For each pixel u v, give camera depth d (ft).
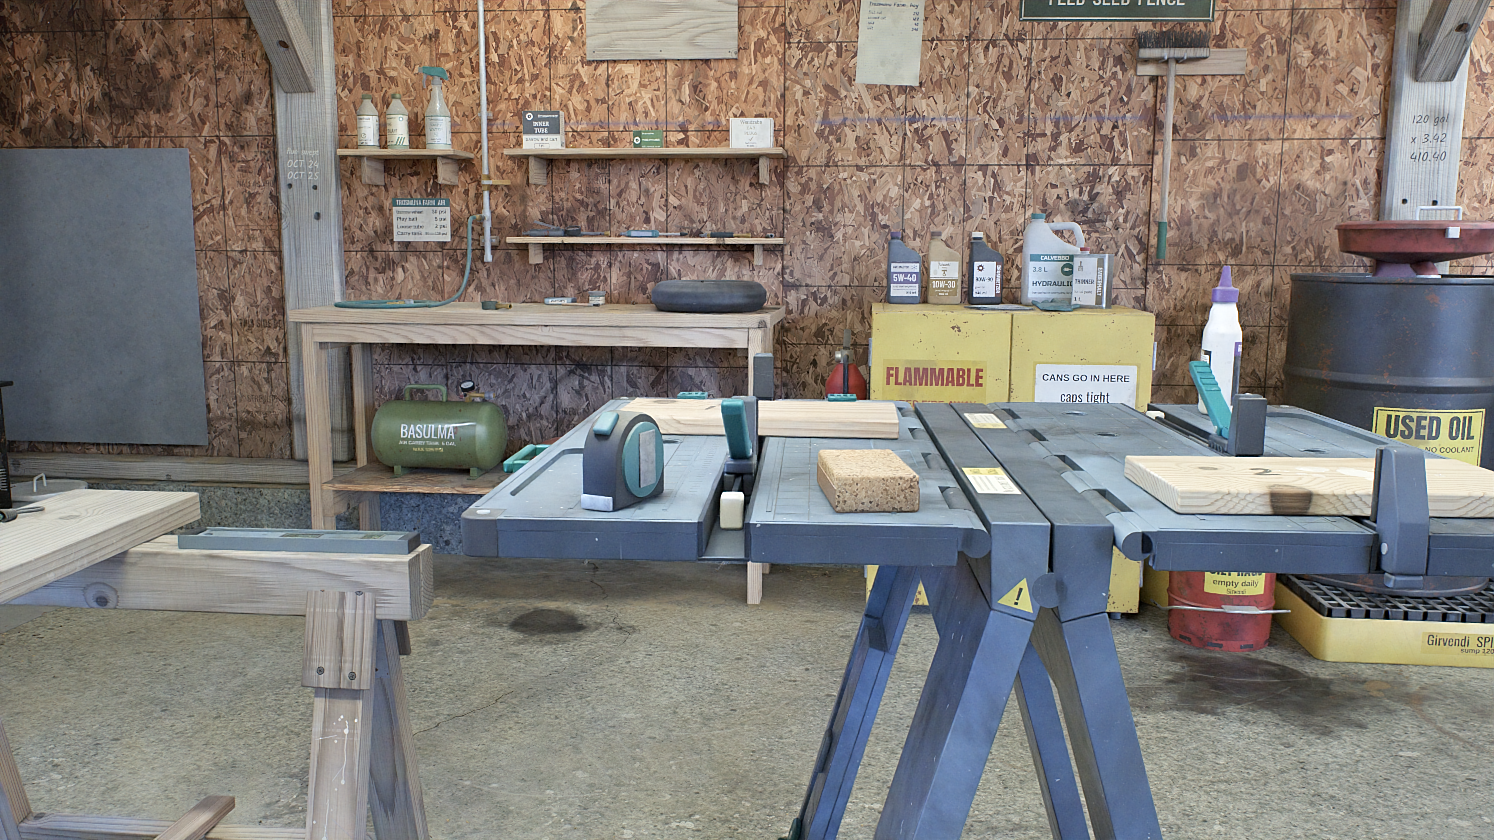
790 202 12.896
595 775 7.925
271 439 14.000
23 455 14.165
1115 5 12.213
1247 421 3.504
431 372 13.652
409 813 5.258
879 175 12.747
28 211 13.794
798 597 11.956
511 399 13.595
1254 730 8.718
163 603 4.800
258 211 13.584
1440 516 2.766
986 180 12.631
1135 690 9.493
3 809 5.523
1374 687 9.584
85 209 13.713
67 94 13.621
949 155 12.634
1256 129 12.253
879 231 12.839
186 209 13.577
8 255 13.907
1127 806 2.795
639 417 2.855
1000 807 7.502
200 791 7.666
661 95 12.875
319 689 4.712
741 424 3.003
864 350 13.056
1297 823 7.313
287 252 13.413
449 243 13.393
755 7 12.623
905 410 4.588
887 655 4.481
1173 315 12.633
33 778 7.840
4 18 13.564
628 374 13.397
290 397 13.727
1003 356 10.846
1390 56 12.004
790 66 12.674
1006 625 2.743
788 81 12.701
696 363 13.291
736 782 7.832
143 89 13.512
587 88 12.952
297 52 12.684
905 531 2.672
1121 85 12.333
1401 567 2.572
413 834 5.305
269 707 9.058
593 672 9.832
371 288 13.576
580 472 3.373
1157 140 12.377
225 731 8.609
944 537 2.669
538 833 7.142
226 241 13.682
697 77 12.803
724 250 13.060
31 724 8.716
